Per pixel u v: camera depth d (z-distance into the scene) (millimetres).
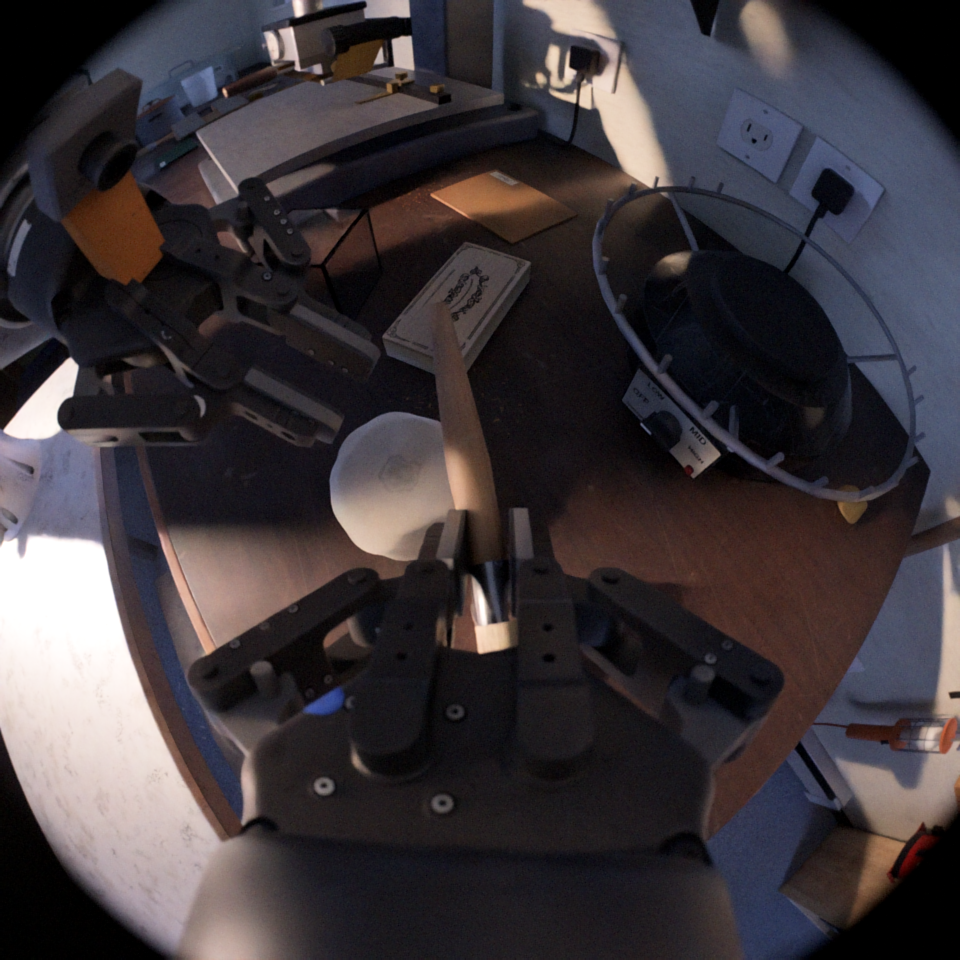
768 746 210
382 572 258
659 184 423
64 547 299
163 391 310
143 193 97
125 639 273
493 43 407
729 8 158
